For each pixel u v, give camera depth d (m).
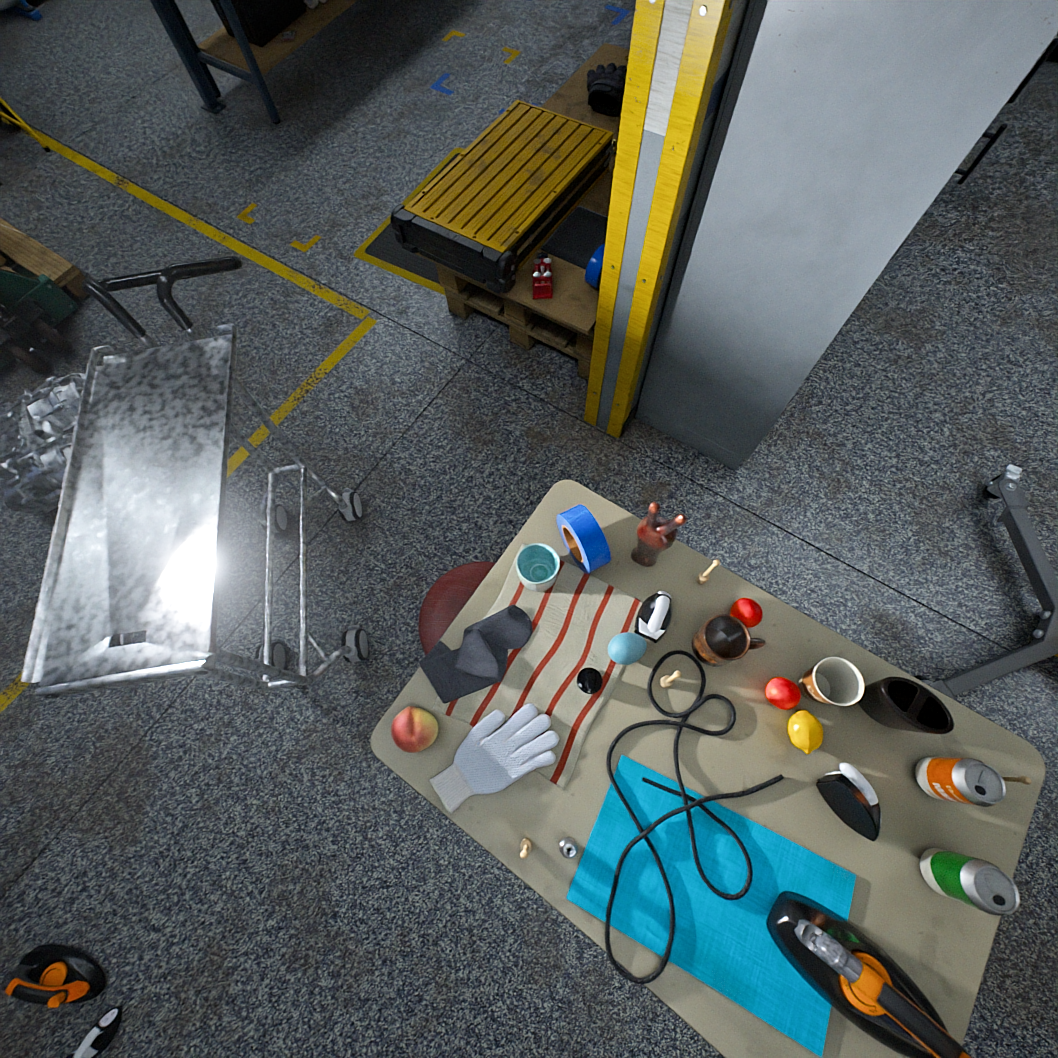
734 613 1.018
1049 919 1.410
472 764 0.969
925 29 0.844
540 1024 1.403
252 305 2.514
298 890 1.566
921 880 0.862
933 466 1.921
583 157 1.856
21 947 1.573
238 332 2.454
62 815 1.702
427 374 2.267
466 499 2.022
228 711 1.786
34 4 3.790
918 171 0.978
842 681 0.947
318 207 2.750
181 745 1.755
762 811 0.915
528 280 1.825
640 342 1.580
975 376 2.050
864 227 1.096
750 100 1.042
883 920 0.846
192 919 1.560
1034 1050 1.320
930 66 0.871
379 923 1.518
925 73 0.880
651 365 1.807
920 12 0.835
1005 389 2.017
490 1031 1.406
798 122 1.024
